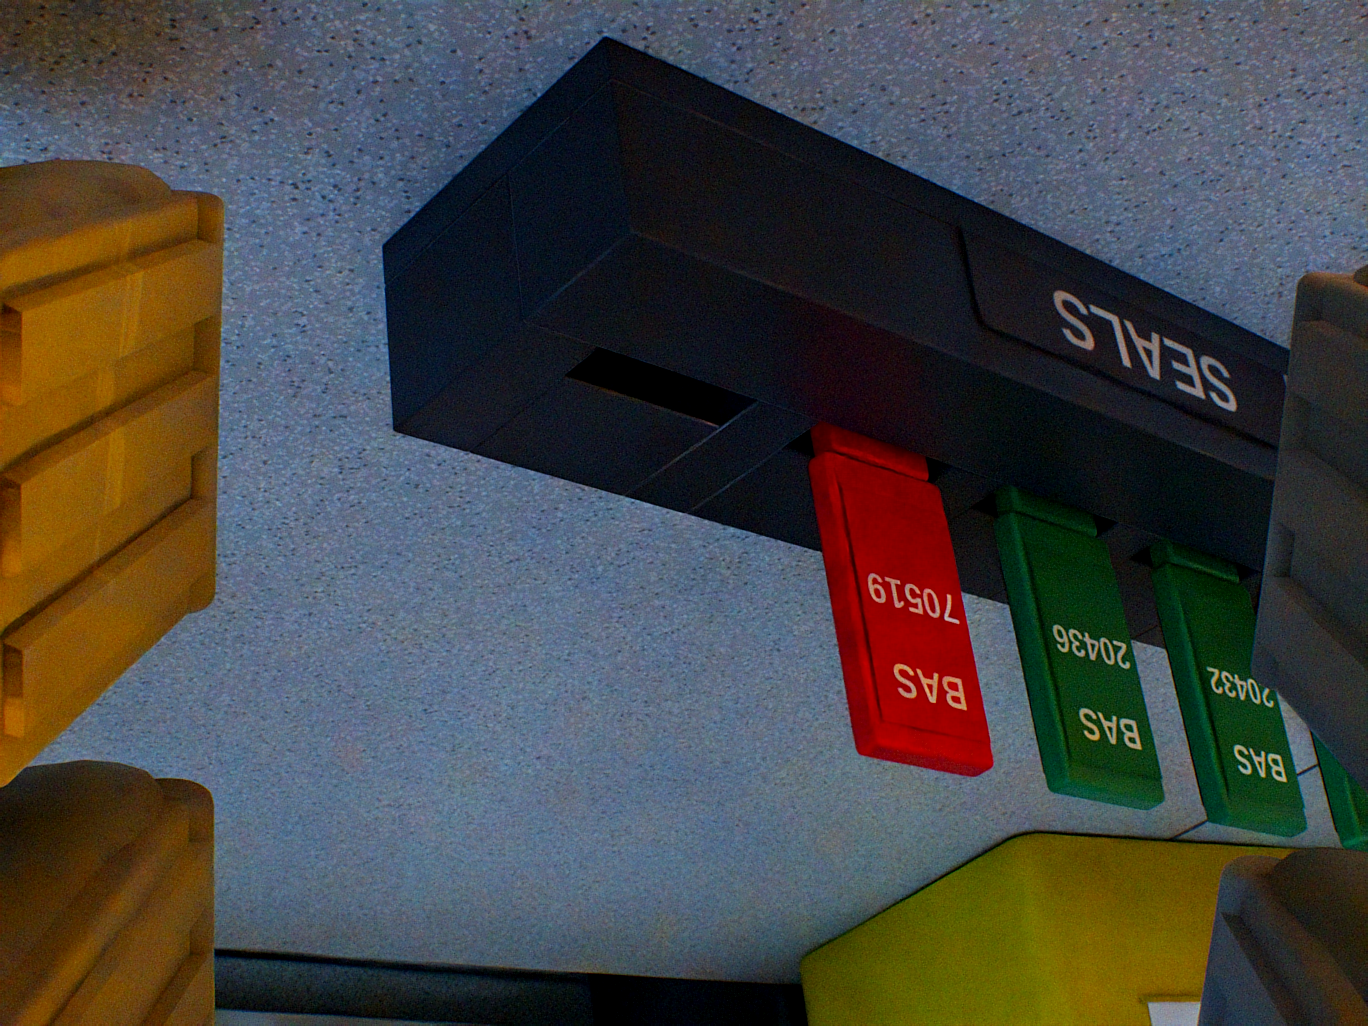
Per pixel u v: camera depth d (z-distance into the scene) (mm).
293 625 337
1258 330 292
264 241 246
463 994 635
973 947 482
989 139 246
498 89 227
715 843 457
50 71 214
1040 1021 458
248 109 224
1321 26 233
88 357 75
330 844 428
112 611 80
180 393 88
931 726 238
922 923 501
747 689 383
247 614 331
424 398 233
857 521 245
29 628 72
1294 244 274
